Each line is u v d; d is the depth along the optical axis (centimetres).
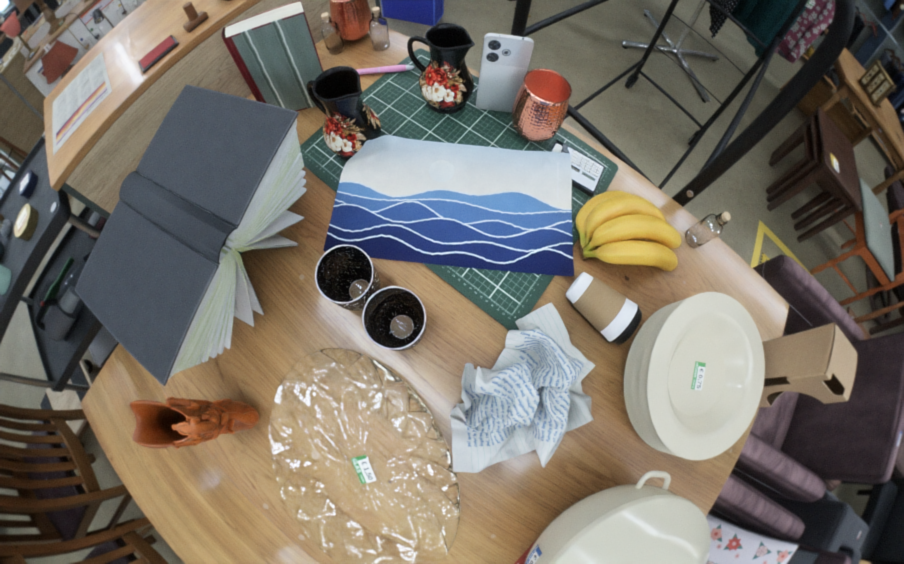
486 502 36.3
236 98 41.0
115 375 72.9
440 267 50.0
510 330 43.0
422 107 62.5
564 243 51.3
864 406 32.1
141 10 66.4
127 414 68.2
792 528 28.6
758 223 134.1
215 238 33.7
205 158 38.4
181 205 35.7
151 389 72.7
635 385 36.9
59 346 66.0
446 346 45.7
